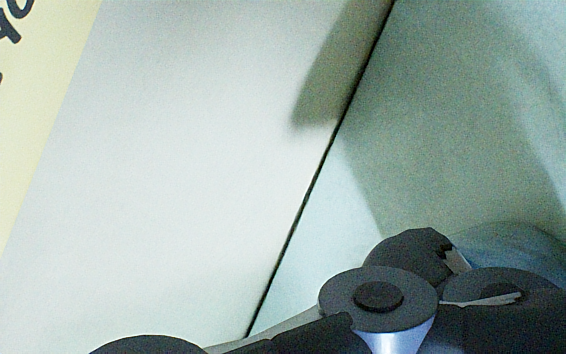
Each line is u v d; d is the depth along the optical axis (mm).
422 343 161
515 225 537
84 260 465
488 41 549
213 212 533
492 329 161
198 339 586
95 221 457
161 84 448
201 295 565
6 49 366
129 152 453
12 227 414
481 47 551
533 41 539
